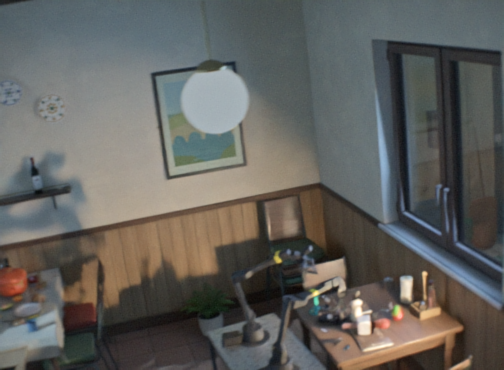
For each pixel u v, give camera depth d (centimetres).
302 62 536.2
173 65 507.8
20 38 470.2
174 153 524.9
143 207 530.5
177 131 521.0
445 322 363.3
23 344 401.0
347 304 400.1
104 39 488.0
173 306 560.4
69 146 501.3
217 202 547.1
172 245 546.5
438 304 392.4
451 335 360.3
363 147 462.2
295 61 534.4
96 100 498.2
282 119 544.2
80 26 480.4
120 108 504.9
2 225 501.8
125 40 492.6
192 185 537.3
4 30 465.3
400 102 419.9
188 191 537.7
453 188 369.1
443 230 388.8
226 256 562.0
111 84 498.2
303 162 559.4
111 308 545.1
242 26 514.8
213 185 542.3
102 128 505.0
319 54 510.3
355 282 529.2
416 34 356.9
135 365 499.2
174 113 516.6
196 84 238.4
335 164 523.8
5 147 487.5
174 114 516.8
